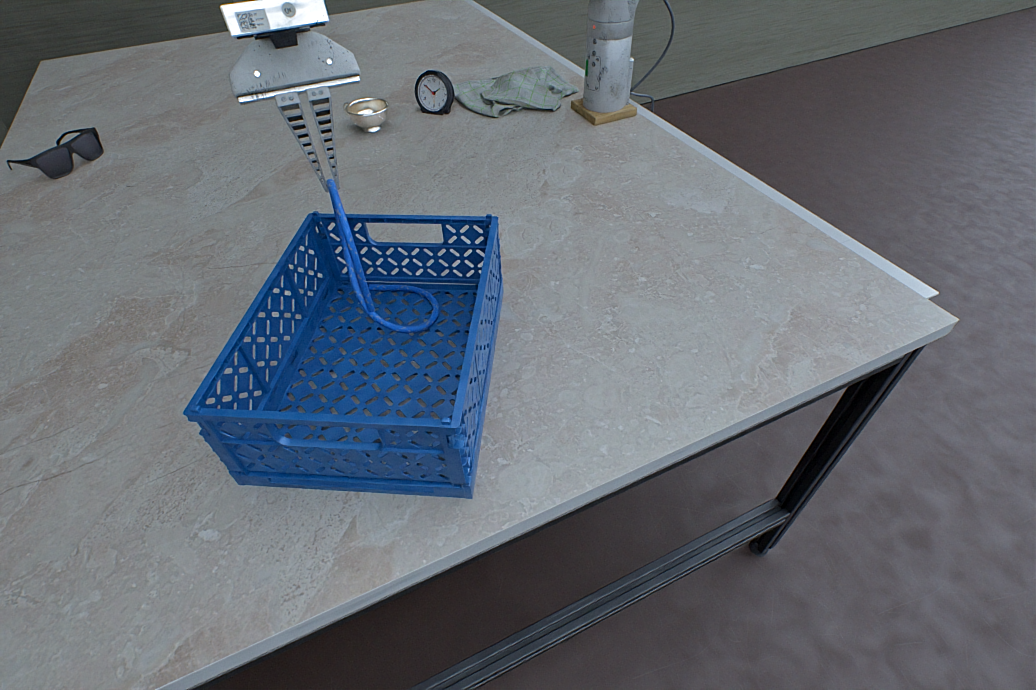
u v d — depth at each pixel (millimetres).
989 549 1251
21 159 1130
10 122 1895
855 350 681
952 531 1283
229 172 1061
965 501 1335
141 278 833
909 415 1518
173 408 652
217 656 461
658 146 1078
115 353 720
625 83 1133
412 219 704
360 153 1099
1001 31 3680
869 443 1459
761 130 2767
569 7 2496
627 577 1010
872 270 789
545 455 589
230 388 551
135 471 592
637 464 578
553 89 1260
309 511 552
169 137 1181
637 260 824
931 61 3344
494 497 556
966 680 1073
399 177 1025
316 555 520
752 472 1409
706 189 960
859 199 2292
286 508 555
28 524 552
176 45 1627
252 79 553
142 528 545
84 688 448
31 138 1200
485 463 585
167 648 467
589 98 1151
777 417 688
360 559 516
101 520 552
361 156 1090
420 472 531
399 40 1592
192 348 722
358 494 564
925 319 716
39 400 667
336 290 784
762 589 1206
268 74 557
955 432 1474
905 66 3301
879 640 1128
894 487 1367
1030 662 1091
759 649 1123
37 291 818
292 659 1138
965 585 1198
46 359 717
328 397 645
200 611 487
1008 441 1449
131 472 591
